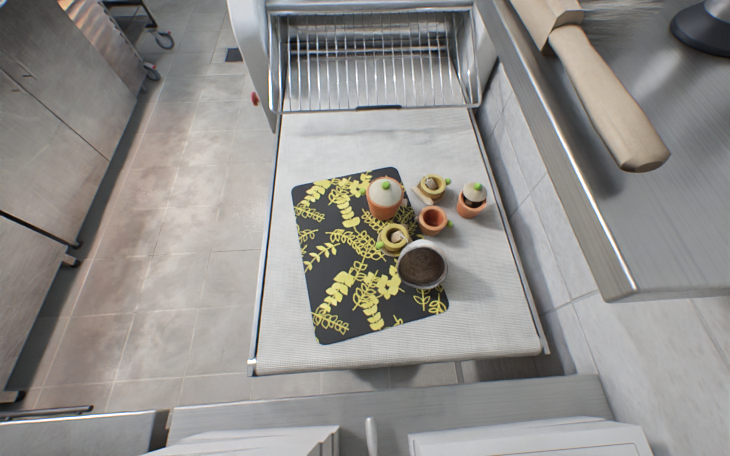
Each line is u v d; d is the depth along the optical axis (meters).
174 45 2.403
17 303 1.205
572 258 0.539
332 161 0.698
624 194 0.173
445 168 0.692
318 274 0.566
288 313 0.533
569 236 0.544
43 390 1.257
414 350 0.506
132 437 0.445
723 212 0.168
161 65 2.282
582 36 0.206
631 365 0.431
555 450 0.353
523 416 0.463
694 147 0.191
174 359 1.319
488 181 0.676
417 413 0.463
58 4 1.441
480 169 0.692
